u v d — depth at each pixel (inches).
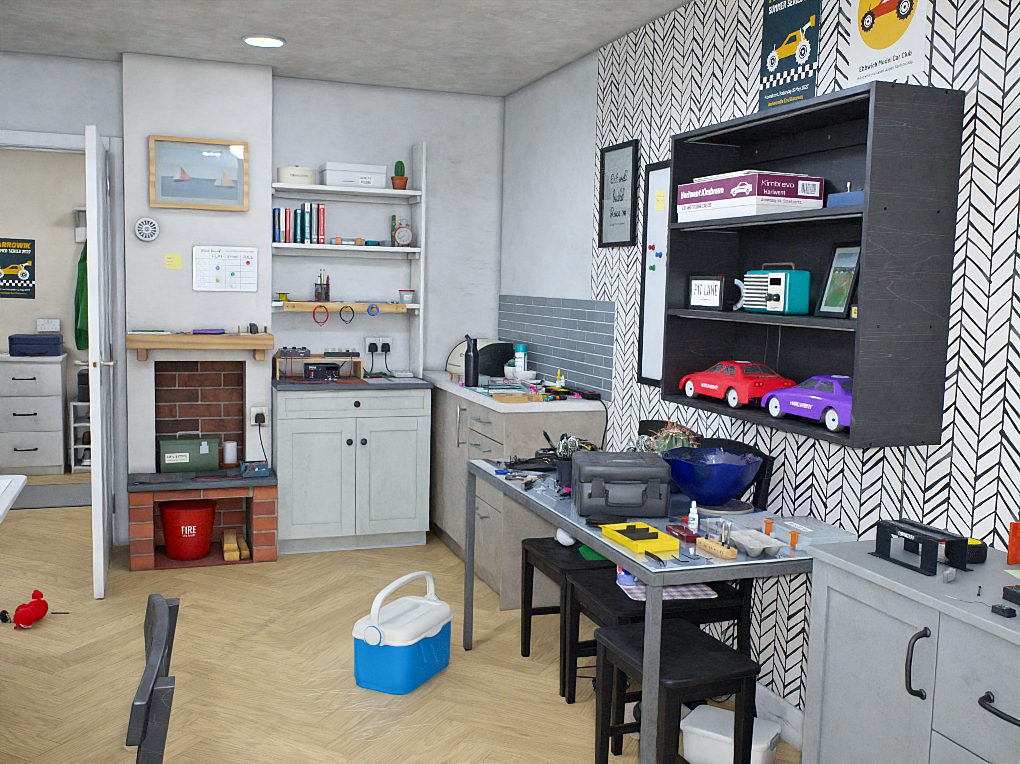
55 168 274.31
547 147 194.72
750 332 127.95
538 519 167.22
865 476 107.71
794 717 119.40
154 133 186.45
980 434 92.49
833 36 111.98
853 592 84.48
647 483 114.74
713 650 102.68
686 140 125.56
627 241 159.54
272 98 202.03
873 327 92.85
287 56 183.34
